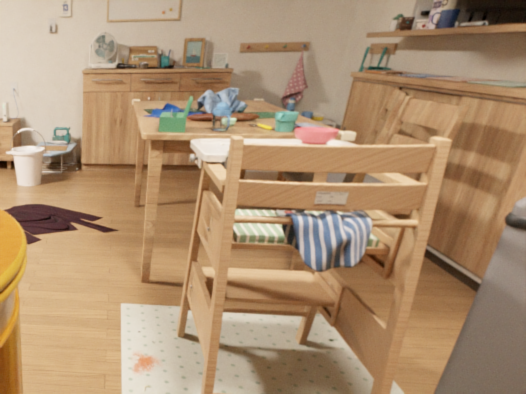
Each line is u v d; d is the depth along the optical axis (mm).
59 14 4208
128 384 1603
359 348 1367
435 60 2881
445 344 1788
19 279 689
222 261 1214
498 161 2034
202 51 4112
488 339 1301
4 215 862
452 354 1386
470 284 2191
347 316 1444
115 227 3006
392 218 1245
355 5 3883
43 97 4528
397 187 1107
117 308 2074
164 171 4317
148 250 2217
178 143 2003
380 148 1083
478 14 3797
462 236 2221
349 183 1149
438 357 1715
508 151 1985
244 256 2561
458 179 2264
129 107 4077
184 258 2550
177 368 1678
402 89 2772
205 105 2468
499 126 2037
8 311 728
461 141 2256
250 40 4092
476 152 2160
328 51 4047
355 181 1438
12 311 758
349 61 3952
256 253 2595
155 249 2669
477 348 1327
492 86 2074
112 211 3299
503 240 1226
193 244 1628
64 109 4548
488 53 2471
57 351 1787
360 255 1148
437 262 2418
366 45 3693
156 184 2076
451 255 2286
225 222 1186
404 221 1140
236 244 1279
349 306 1435
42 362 1726
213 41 4133
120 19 4147
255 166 1148
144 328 1919
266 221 1181
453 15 2512
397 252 1209
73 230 2969
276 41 4068
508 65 2341
